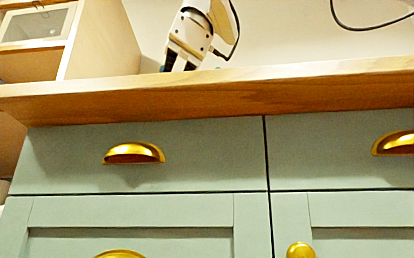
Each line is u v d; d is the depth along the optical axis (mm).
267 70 300
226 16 372
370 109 340
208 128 352
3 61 619
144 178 336
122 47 843
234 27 397
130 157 348
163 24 1090
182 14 384
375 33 938
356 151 315
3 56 605
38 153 372
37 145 377
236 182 319
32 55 600
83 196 338
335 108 340
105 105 344
